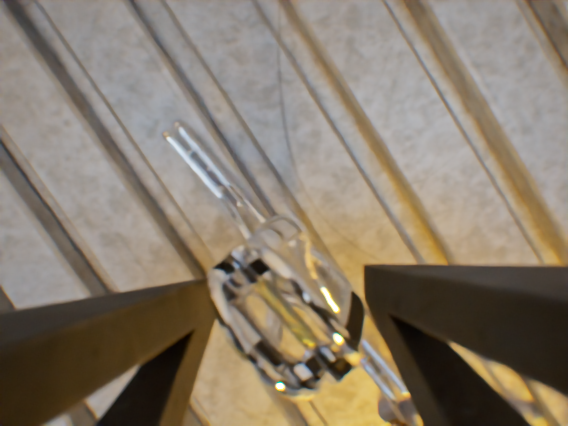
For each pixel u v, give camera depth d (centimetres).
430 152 13.2
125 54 13.1
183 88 13.3
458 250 13.5
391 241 13.6
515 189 14.4
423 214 13.6
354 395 14.2
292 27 14.0
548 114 13.0
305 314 13.9
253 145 14.5
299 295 7.7
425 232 14.7
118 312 6.0
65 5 13.0
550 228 13.8
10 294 14.2
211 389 14.4
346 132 14.4
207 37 13.0
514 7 12.6
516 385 15.3
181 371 8.4
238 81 13.1
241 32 12.9
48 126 13.5
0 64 13.3
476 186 13.3
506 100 13.0
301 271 13.8
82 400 5.1
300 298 7.7
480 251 13.5
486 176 13.2
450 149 13.2
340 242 13.6
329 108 14.3
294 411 15.2
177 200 13.6
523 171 13.3
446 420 6.9
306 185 13.4
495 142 13.8
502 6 12.6
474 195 13.3
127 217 13.7
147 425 7.2
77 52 13.2
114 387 14.5
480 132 14.3
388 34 12.8
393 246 13.6
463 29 12.7
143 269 13.9
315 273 12.3
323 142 13.3
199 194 13.6
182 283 9.4
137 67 13.2
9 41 13.2
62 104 13.4
